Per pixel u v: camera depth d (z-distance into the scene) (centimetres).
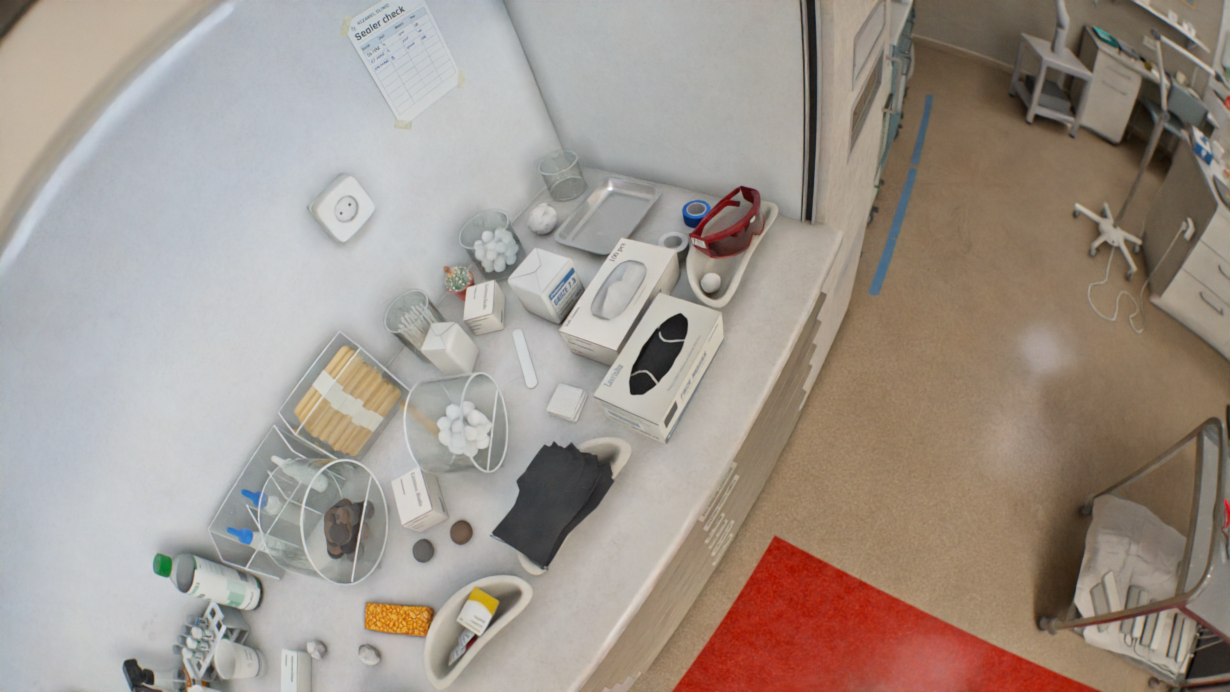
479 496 67.8
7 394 26.6
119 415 44.4
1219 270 77.4
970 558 119.6
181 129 39.7
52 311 31.6
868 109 84.4
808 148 66.0
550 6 66.7
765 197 79.6
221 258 52.5
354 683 56.0
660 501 61.1
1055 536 110.1
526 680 52.6
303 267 64.6
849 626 122.7
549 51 76.6
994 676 95.9
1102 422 120.0
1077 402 128.4
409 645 58.0
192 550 59.6
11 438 27.6
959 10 229.1
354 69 56.4
